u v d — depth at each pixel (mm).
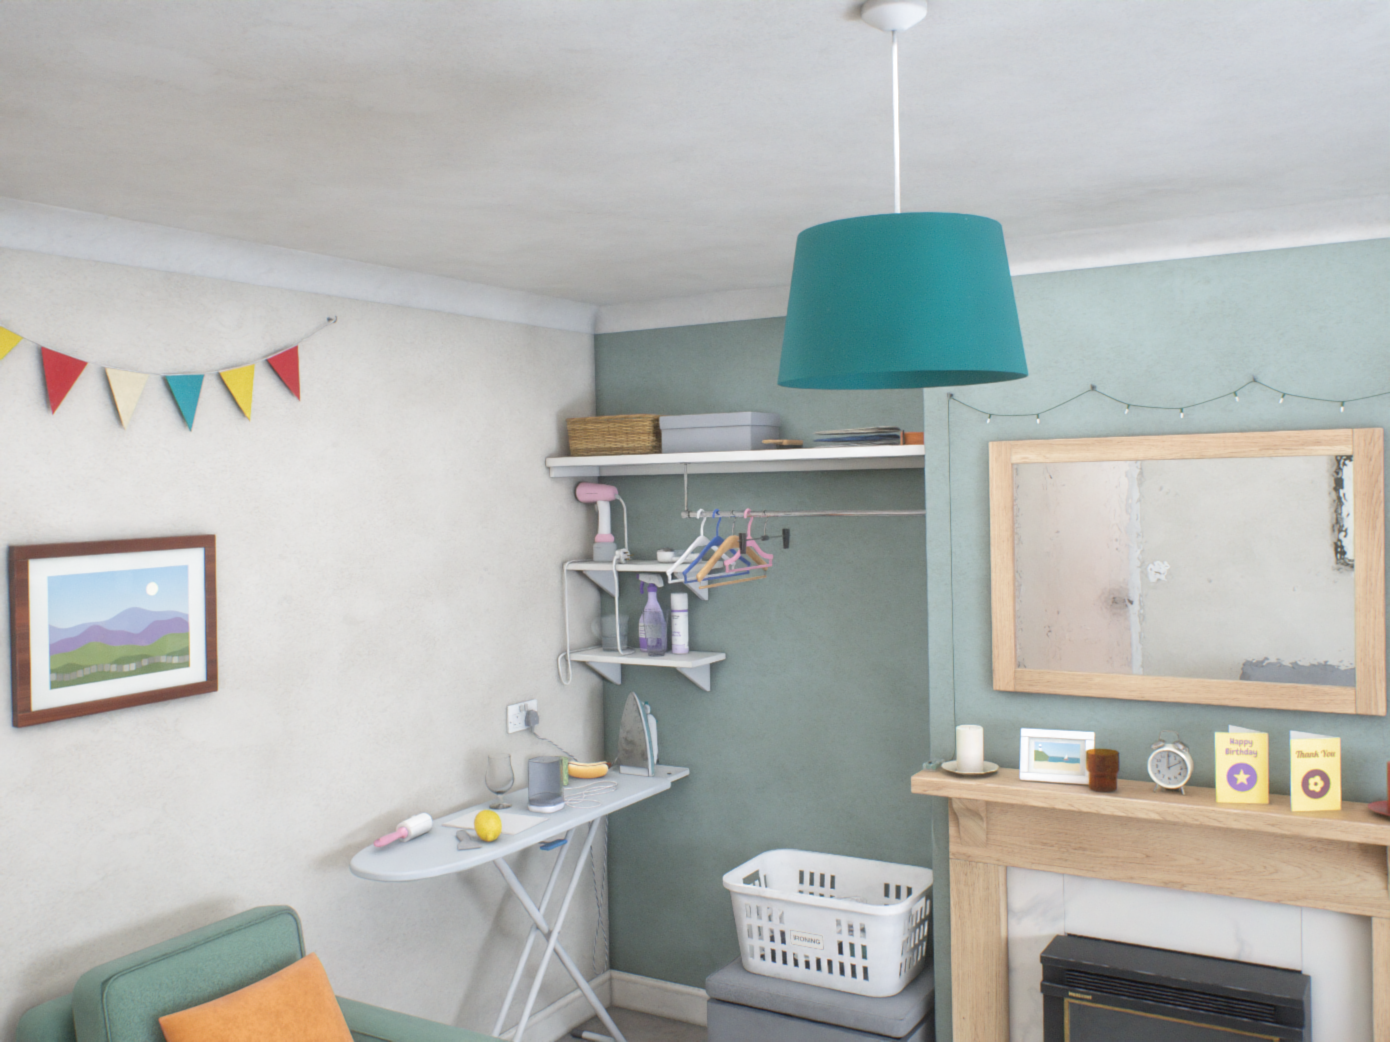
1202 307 3136
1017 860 3329
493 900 3999
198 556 3046
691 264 3586
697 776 4329
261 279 3233
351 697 3494
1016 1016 3398
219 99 1972
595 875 4471
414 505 3711
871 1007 3511
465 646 3896
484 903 3962
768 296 4097
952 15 1682
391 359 3636
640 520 4415
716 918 4309
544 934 3817
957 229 1530
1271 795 3068
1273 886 3016
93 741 2834
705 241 3244
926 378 1800
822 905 3585
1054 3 1648
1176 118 2203
